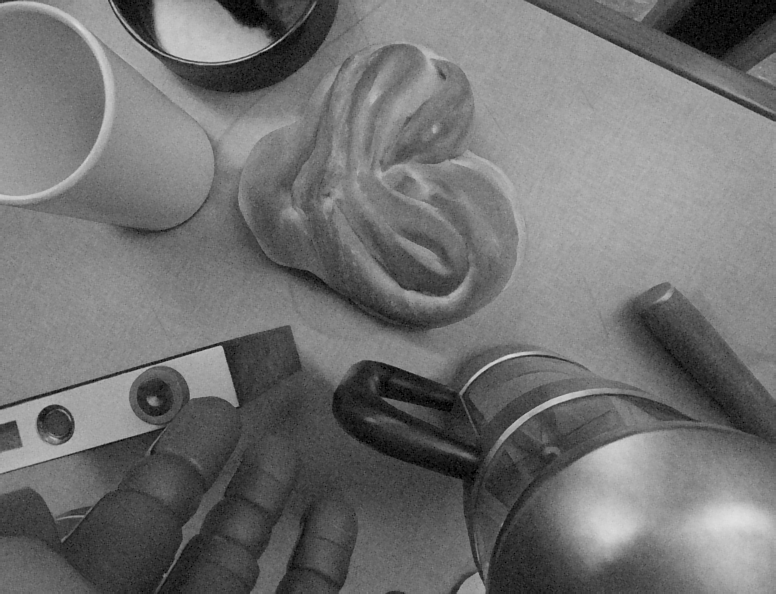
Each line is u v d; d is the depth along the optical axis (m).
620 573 0.083
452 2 0.260
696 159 0.249
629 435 0.094
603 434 0.098
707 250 0.248
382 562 0.261
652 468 0.089
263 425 0.266
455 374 0.258
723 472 0.087
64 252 0.276
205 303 0.269
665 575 0.081
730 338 0.247
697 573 0.080
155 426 0.174
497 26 0.258
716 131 0.248
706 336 0.224
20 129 0.219
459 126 0.217
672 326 0.226
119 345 0.273
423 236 0.210
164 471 0.077
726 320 0.247
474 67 0.258
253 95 0.268
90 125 0.256
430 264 0.211
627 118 0.252
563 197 0.254
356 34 0.264
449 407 0.220
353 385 0.154
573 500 0.091
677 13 0.789
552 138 0.255
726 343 0.228
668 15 0.805
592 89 0.254
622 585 0.082
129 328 0.273
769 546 0.081
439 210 0.211
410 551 0.259
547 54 0.255
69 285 0.276
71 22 0.175
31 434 0.178
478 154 0.258
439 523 0.258
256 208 0.229
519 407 0.141
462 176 0.210
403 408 0.260
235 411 0.094
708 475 0.087
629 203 0.252
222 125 0.269
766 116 0.248
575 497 0.091
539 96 0.256
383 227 0.211
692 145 0.249
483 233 0.210
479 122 0.258
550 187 0.255
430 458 0.137
